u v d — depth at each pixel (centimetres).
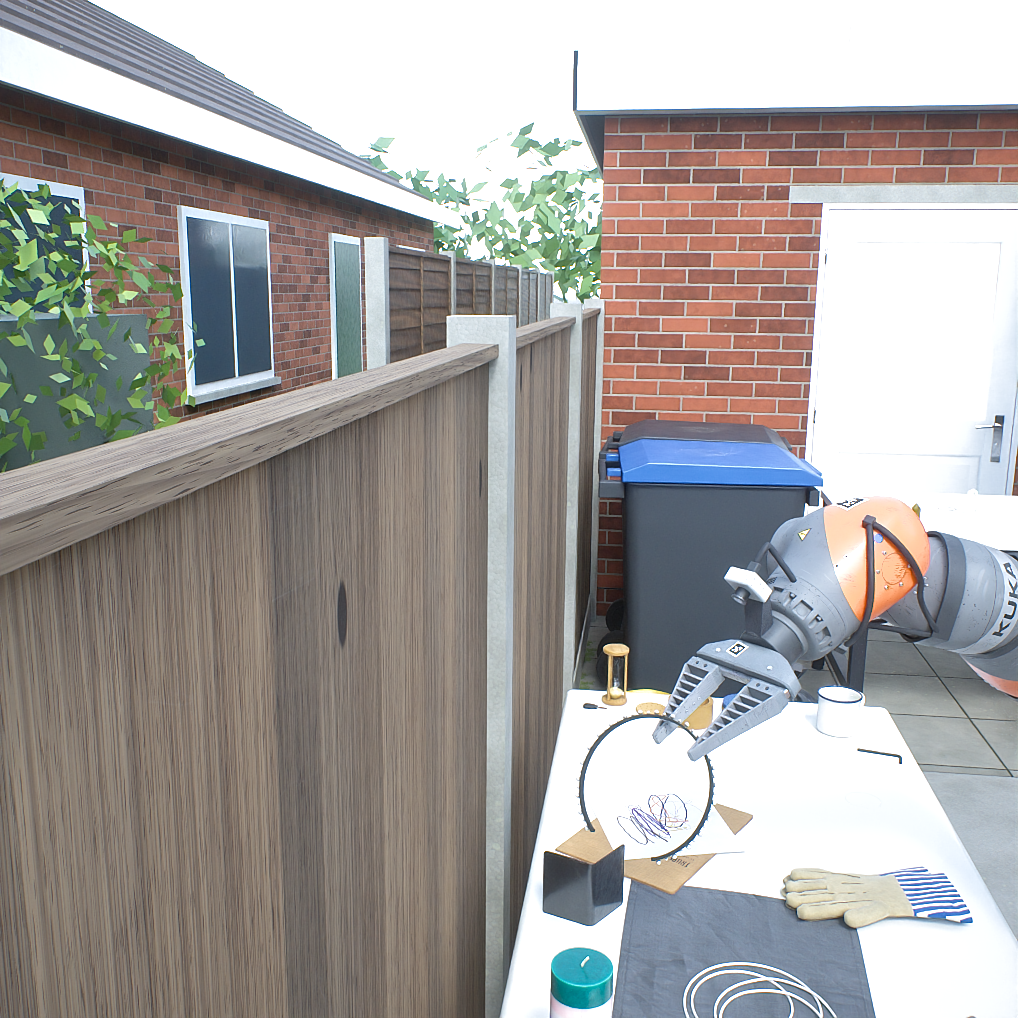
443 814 135.0
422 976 124.2
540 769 276.2
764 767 197.0
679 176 480.2
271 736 69.2
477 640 156.7
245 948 66.3
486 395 157.7
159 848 53.6
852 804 183.1
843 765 198.2
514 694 207.7
